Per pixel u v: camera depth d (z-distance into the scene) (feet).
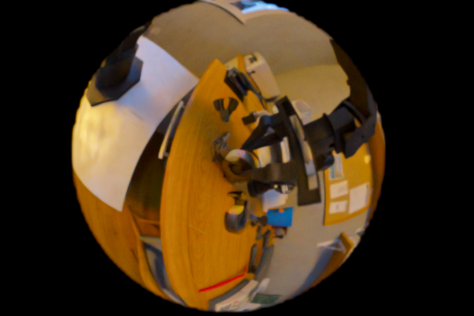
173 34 1.247
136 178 1.731
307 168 1.111
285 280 0.704
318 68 1.731
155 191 2.074
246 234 0.752
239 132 0.940
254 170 0.429
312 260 0.703
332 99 1.437
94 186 0.177
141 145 0.532
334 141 0.232
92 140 0.192
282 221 0.972
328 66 1.376
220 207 0.581
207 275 0.323
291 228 1.428
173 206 0.360
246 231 0.760
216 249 0.462
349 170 0.956
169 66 0.715
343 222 0.689
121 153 0.402
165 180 0.402
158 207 2.014
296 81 2.323
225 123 0.782
